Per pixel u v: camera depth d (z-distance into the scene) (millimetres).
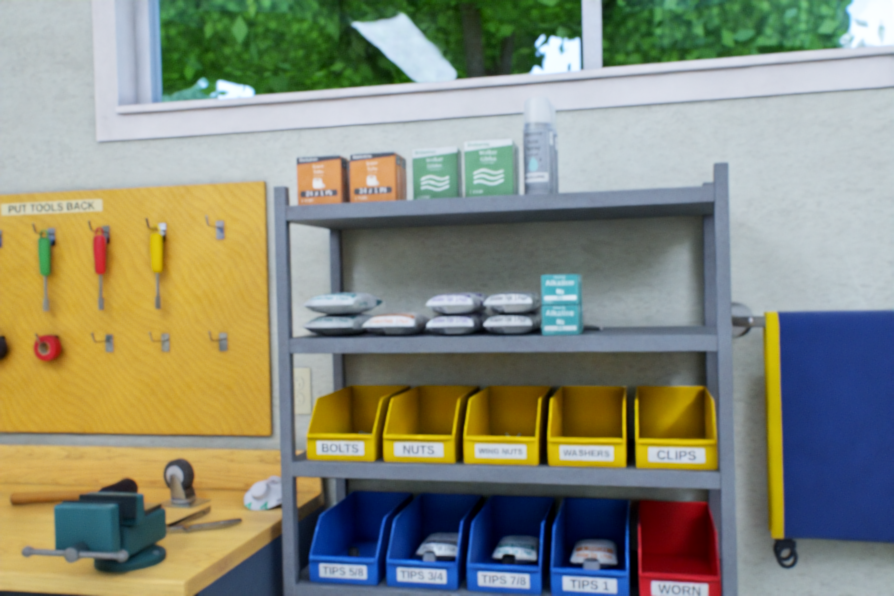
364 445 1703
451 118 1989
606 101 1902
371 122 2025
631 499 1912
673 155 1879
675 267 1882
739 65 1827
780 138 1829
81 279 2200
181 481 1953
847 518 1713
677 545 1839
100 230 2154
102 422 2193
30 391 2239
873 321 1697
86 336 2199
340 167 1708
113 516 1416
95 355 2194
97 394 2195
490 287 1975
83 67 2203
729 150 1852
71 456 2182
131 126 2168
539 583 1629
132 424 2174
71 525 1426
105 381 2189
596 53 1991
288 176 2083
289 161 2081
